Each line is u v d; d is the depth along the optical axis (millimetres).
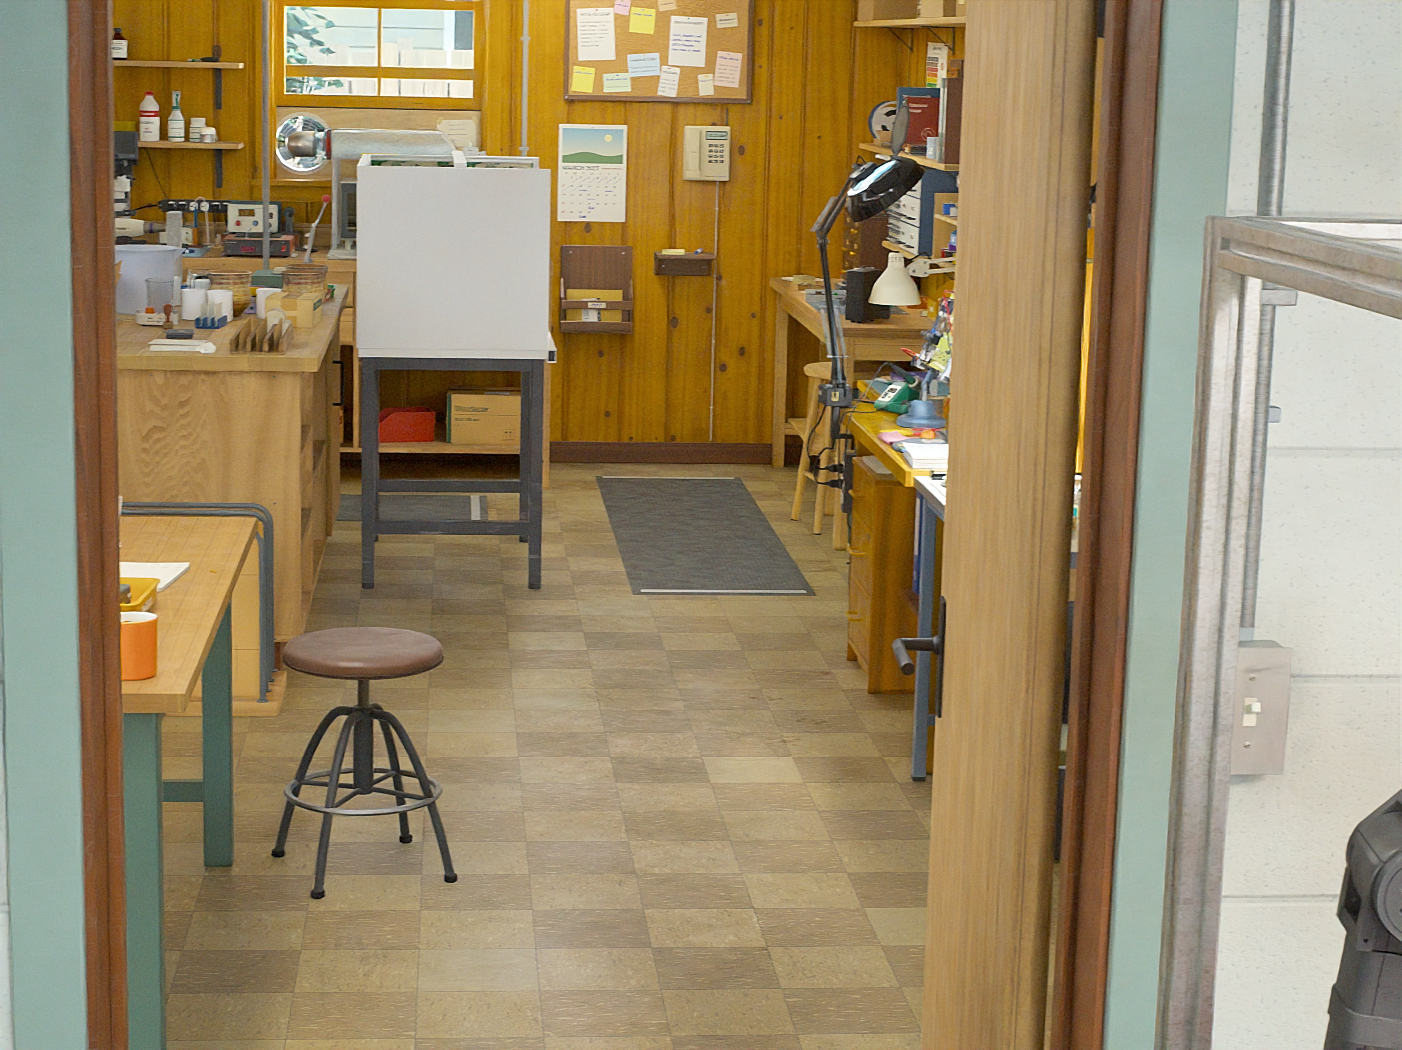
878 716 6849
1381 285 1307
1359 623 2244
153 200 10504
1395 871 1440
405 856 5574
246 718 6664
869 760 6422
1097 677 2289
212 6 10385
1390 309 1277
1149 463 2183
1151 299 2158
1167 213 2145
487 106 10540
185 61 10412
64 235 2065
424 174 8027
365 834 5720
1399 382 2207
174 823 5762
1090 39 2283
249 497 7002
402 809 5321
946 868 3089
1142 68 2153
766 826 5856
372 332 8101
